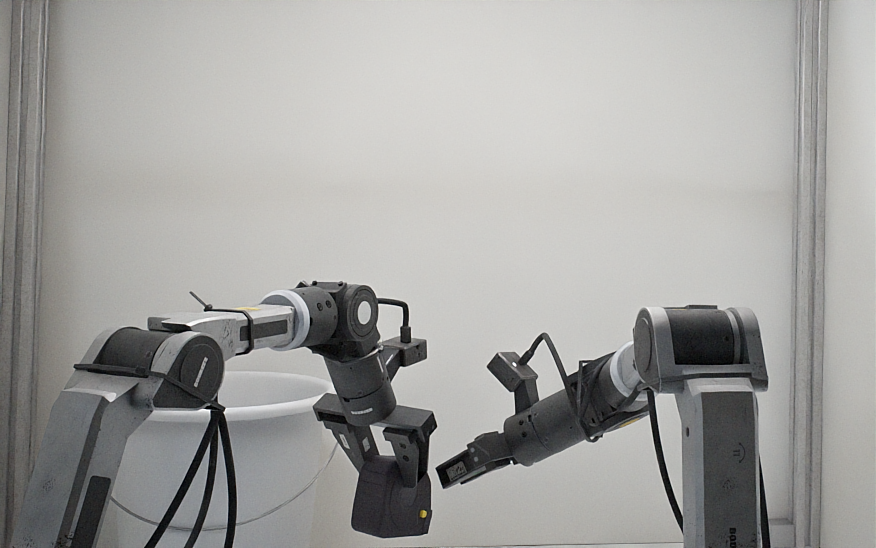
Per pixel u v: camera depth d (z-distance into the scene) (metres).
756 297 1.678
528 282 1.631
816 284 1.650
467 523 1.611
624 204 1.654
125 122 1.559
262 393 1.498
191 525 1.243
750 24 1.687
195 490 1.241
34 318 1.522
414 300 1.608
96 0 1.558
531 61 1.640
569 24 1.649
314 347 1.058
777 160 1.688
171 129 1.567
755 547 0.786
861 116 1.529
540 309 1.633
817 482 1.643
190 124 1.571
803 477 1.640
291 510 1.310
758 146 1.684
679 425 1.657
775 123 1.689
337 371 1.083
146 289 1.558
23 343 1.496
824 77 1.660
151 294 1.558
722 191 1.675
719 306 1.670
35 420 1.529
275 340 0.958
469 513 1.612
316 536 1.581
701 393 0.794
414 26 1.618
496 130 1.630
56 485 0.757
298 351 1.584
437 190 1.616
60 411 0.781
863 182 1.516
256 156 1.582
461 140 1.623
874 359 1.465
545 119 1.641
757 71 1.687
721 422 0.792
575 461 1.635
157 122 1.565
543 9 1.644
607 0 1.658
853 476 1.525
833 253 1.619
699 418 0.791
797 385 1.647
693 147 1.670
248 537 1.266
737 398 0.799
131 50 1.562
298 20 1.595
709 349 0.840
